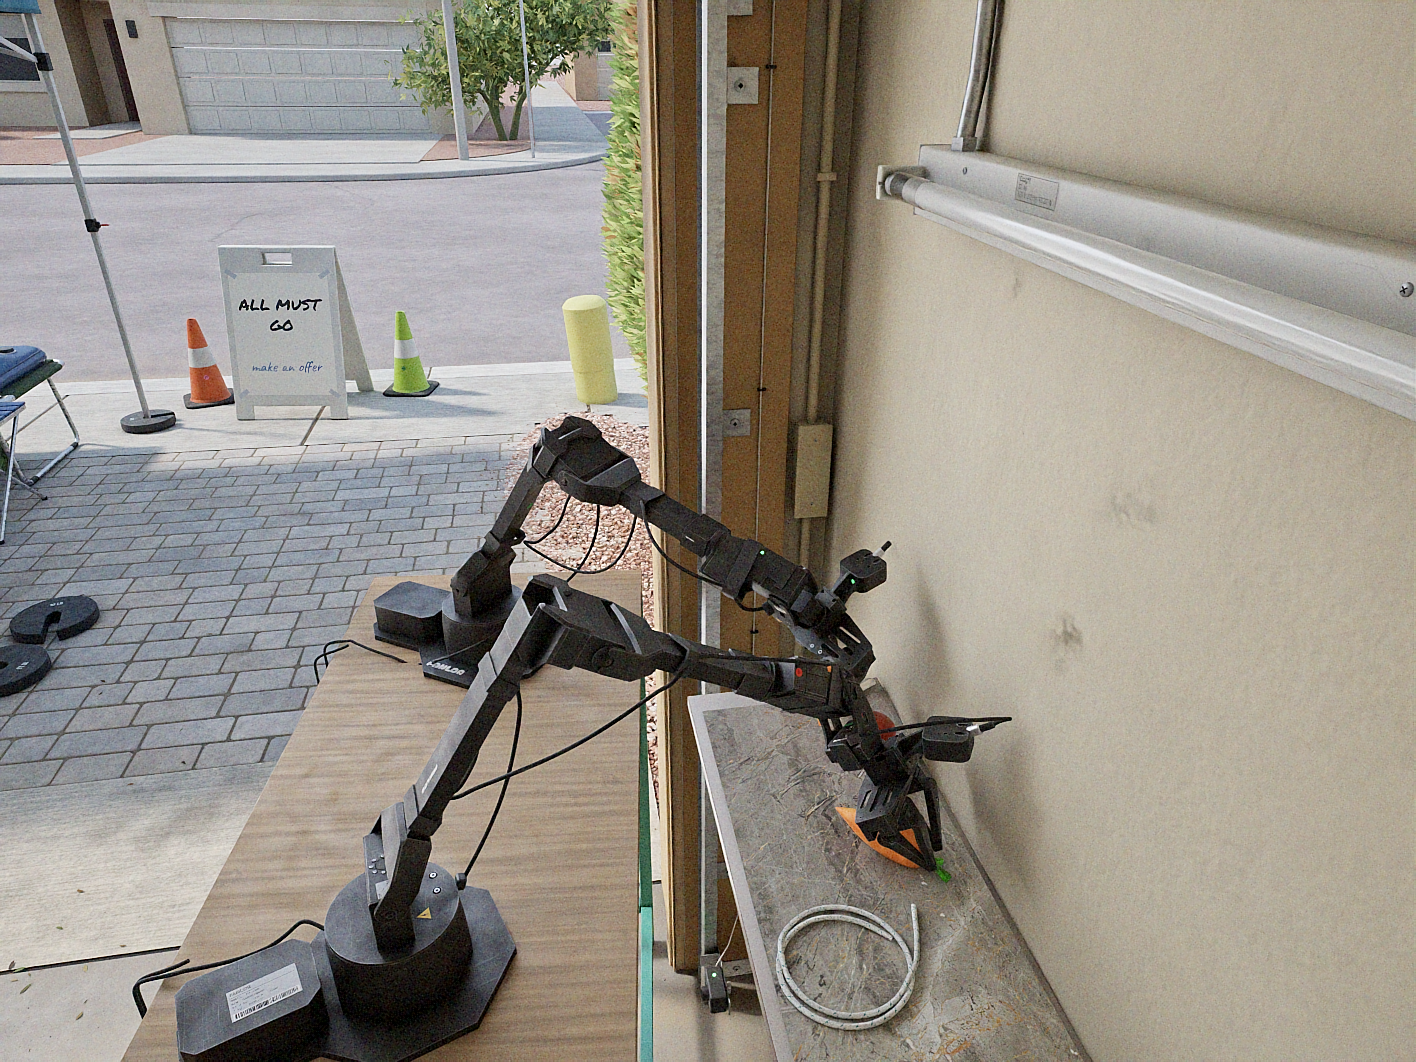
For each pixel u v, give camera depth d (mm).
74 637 3168
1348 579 535
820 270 1372
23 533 3839
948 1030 876
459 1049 868
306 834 1104
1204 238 571
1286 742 591
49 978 2013
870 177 1248
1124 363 726
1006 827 990
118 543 3765
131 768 2592
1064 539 832
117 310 4652
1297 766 583
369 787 1174
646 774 1850
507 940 963
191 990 862
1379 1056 541
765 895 1013
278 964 886
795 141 1287
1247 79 583
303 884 1038
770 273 1362
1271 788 607
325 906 1012
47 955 2063
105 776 2566
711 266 1255
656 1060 1848
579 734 1265
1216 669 649
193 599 3386
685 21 1212
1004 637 961
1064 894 880
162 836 2370
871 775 1011
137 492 4196
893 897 1011
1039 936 936
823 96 1285
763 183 1304
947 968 934
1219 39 604
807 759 1207
